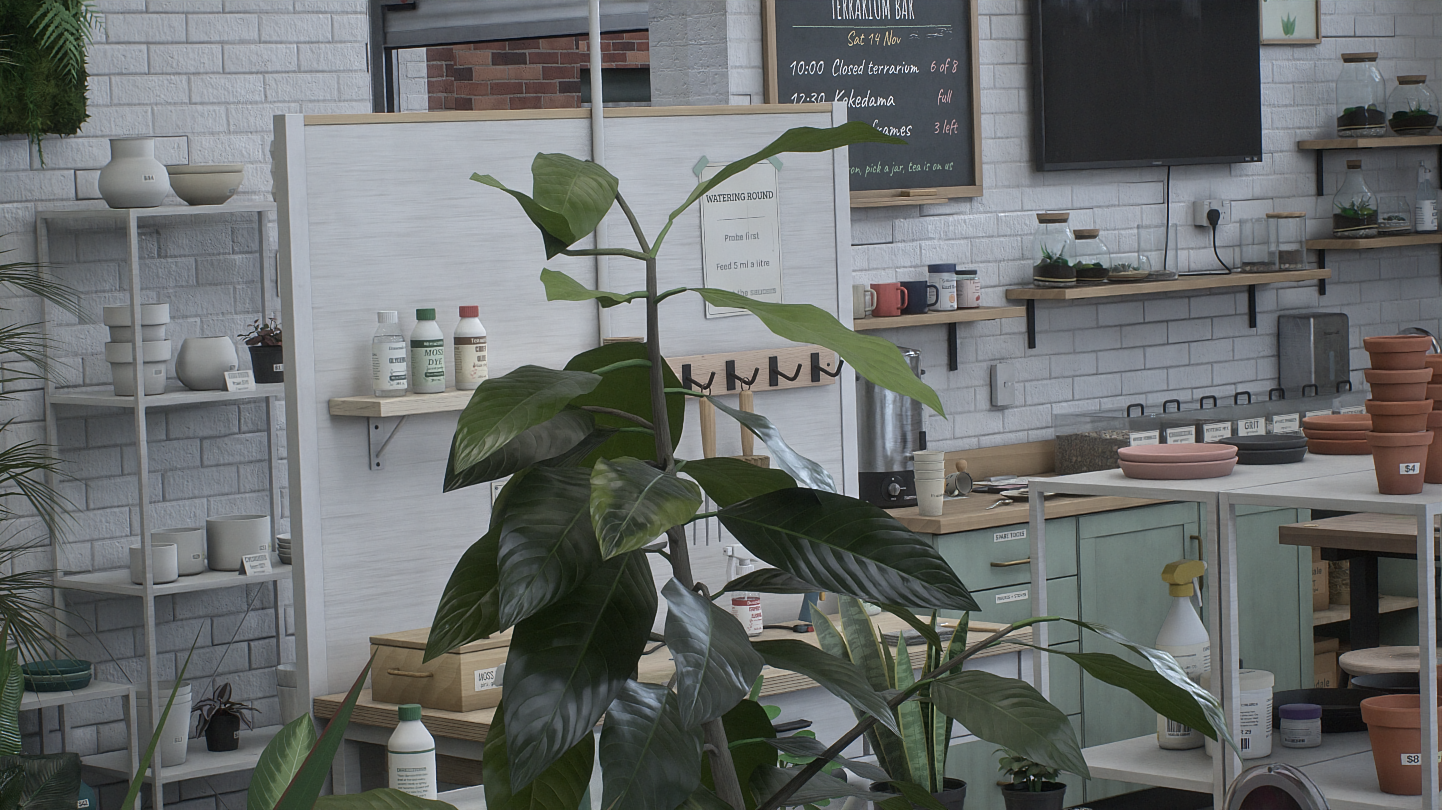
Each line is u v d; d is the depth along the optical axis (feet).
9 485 25.370
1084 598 30.386
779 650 10.954
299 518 20.512
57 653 25.595
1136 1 33.259
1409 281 36.639
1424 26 36.693
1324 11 35.543
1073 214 33.063
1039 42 32.377
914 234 31.621
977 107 32.011
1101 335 33.377
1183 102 33.766
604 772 10.001
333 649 20.689
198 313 26.431
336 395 20.651
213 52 26.453
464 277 21.274
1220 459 16.502
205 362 25.293
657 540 22.395
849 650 15.632
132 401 24.664
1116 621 30.703
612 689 10.171
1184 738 16.850
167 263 26.230
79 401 25.150
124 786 26.103
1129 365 33.664
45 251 25.374
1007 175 32.429
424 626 21.143
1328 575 33.966
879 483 30.037
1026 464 32.606
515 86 53.959
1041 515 16.686
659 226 22.330
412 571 21.070
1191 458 16.431
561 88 54.582
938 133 31.722
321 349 20.568
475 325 20.914
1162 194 33.924
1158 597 31.076
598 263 21.941
